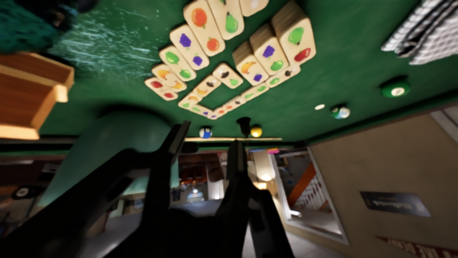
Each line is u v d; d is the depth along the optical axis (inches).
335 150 73.02
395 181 52.52
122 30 7.48
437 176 44.12
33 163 64.80
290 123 25.63
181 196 296.03
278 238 2.95
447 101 19.77
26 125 6.52
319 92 16.14
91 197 2.16
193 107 15.39
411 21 8.26
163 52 8.56
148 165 3.07
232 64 10.62
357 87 16.06
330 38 9.44
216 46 8.71
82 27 7.13
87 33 7.42
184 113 17.21
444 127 43.10
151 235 2.01
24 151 19.67
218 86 12.96
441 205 43.21
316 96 16.97
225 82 11.94
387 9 8.04
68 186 9.11
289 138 37.58
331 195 73.83
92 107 13.81
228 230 2.49
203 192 316.03
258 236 3.32
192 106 15.14
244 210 2.89
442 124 43.46
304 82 13.92
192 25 7.31
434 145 44.90
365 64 12.40
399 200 51.26
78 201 2.07
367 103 20.87
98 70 9.74
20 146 20.18
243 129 19.99
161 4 6.61
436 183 44.23
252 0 6.59
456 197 40.97
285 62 9.05
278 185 112.54
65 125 16.62
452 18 6.87
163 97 12.91
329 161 75.63
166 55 8.85
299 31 6.78
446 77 16.23
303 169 196.73
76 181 9.28
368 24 8.79
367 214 59.69
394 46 9.88
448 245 41.80
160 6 6.67
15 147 19.85
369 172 59.72
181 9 6.89
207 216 2.74
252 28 8.19
